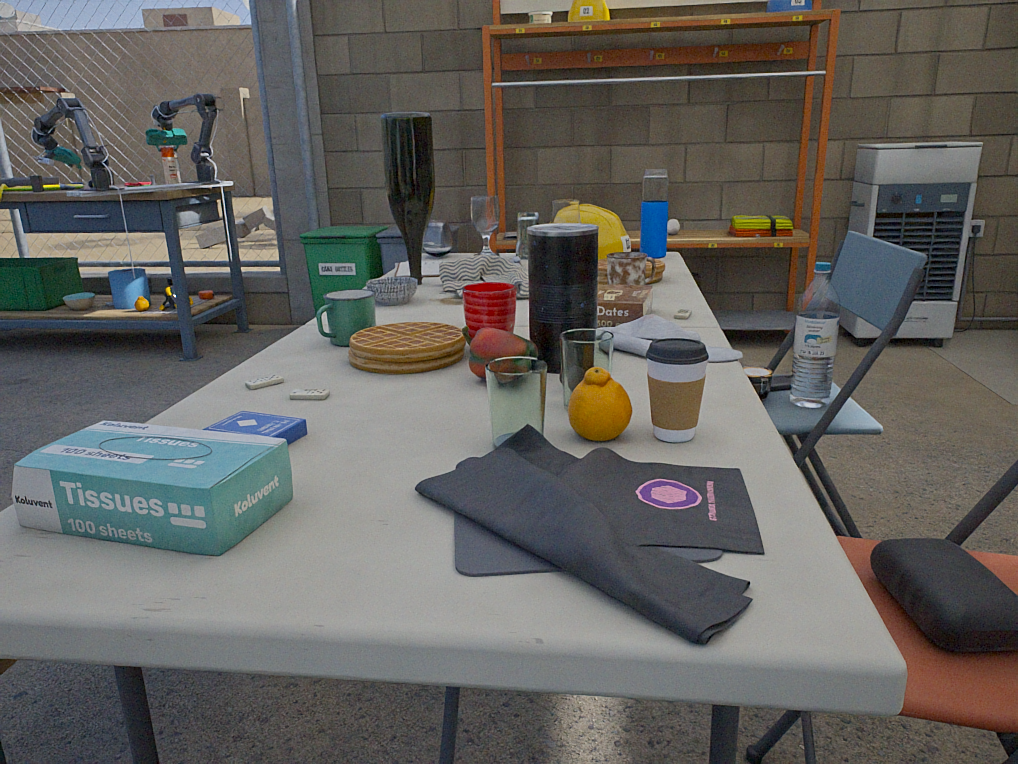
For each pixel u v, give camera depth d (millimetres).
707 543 628
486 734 1454
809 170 4085
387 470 793
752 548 623
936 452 2654
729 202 4182
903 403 3129
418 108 4239
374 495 738
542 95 4139
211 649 555
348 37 4180
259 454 684
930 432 2828
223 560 631
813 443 1623
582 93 4111
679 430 835
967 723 836
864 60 3898
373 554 634
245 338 4428
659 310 1474
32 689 1611
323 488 756
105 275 4805
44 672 1661
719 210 4203
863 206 3817
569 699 1538
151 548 653
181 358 4011
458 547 635
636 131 4133
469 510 673
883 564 1037
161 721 1510
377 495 738
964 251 3724
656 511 679
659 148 4143
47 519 681
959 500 2313
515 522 645
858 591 567
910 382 3381
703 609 541
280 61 4255
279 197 4485
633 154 4169
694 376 813
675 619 519
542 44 4062
